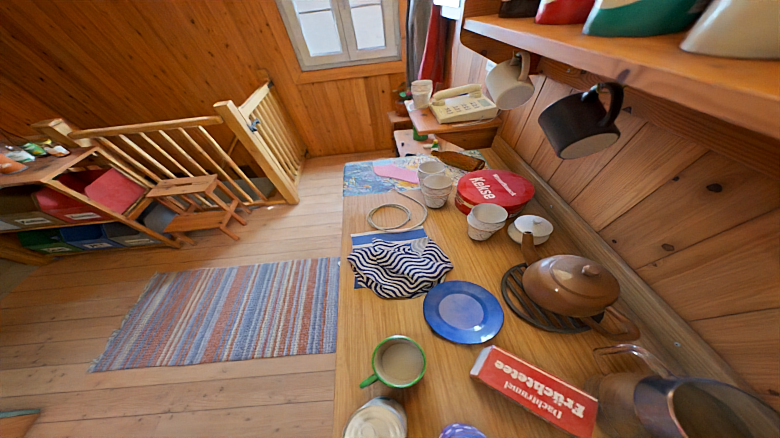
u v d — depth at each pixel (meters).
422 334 0.455
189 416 1.067
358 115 2.264
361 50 1.808
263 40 1.708
